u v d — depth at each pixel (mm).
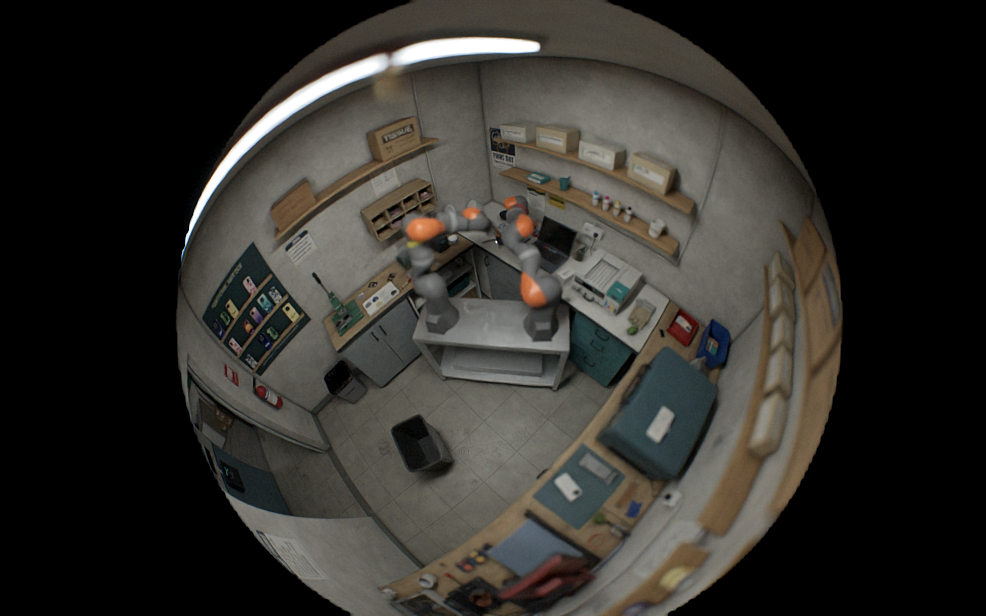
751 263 1010
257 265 1070
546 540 874
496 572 848
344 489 1780
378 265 2032
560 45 495
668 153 1046
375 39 136
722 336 1461
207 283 650
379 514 1676
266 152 661
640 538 774
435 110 1449
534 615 529
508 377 2301
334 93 561
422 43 241
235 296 970
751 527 180
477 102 1626
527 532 908
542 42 381
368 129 1197
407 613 498
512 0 78
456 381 2459
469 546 953
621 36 195
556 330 1754
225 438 1621
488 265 2379
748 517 245
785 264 683
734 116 480
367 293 1955
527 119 1554
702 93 536
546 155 1722
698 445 1045
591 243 2048
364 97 969
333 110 874
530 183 1819
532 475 1934
